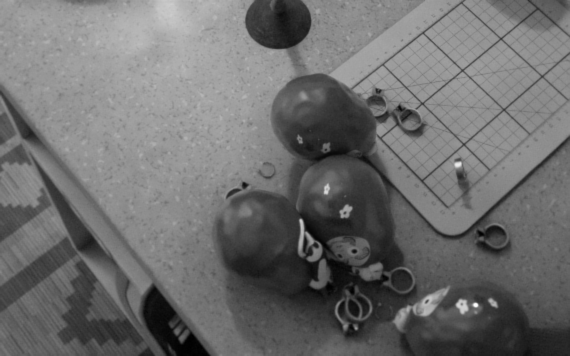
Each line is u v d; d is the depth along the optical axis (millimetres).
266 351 744
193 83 861
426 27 899
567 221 812
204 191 809
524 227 807
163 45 879
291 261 723
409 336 724
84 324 1631
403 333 757
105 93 851
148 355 1610
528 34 901
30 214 1725
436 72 875
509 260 792
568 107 863
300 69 874
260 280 727
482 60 884
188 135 835
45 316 1635
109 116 840
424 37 893
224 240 726
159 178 813
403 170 824
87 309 1644
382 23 903
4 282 1661
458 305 703
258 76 868
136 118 840
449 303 710
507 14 911
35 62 864
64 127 832
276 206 734
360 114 780
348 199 735
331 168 748
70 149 822
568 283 784
